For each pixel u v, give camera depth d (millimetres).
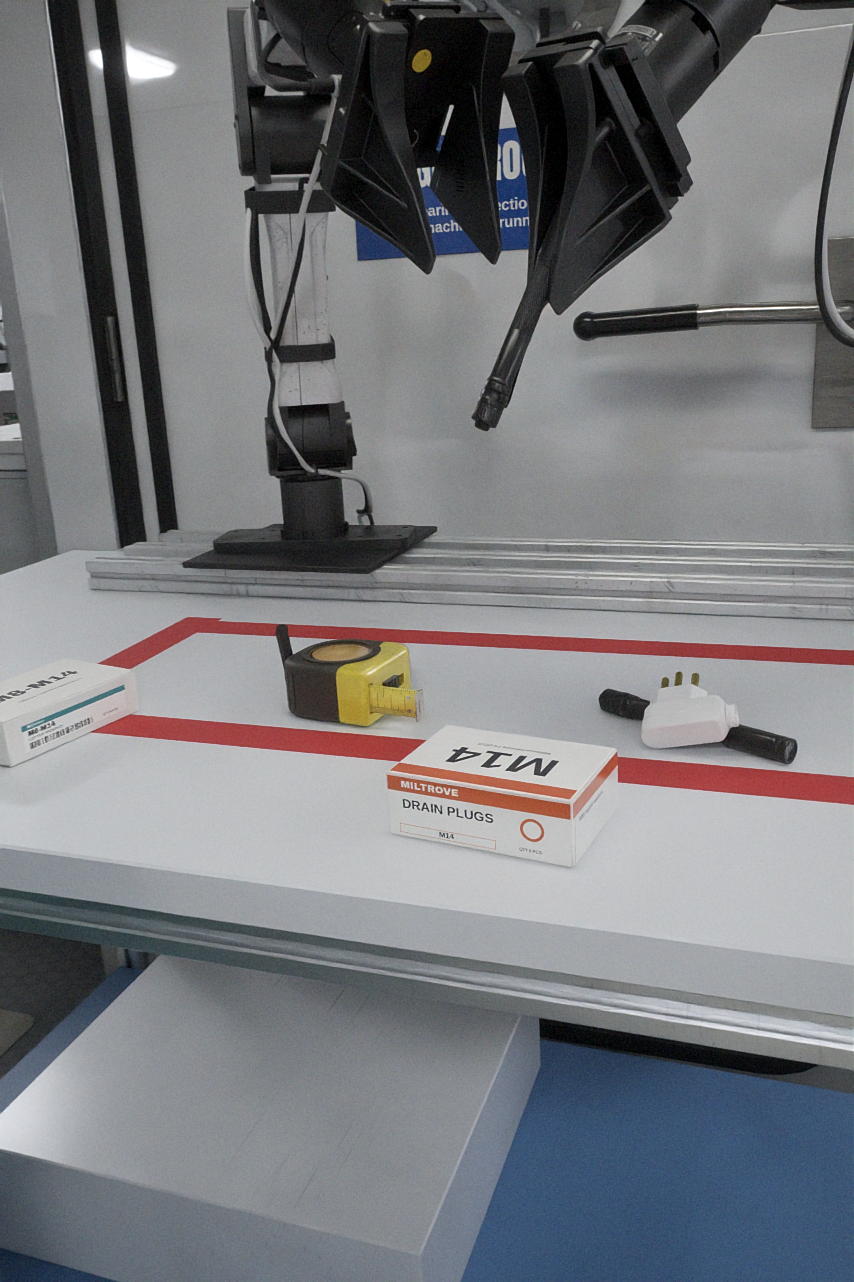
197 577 1088
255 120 910
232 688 805
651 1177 1061
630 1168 1073
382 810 595
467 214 648
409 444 1384
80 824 597
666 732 647
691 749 654
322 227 962
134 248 1415
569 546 1088
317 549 1086
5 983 1832
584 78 538
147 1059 1085
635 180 586
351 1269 875
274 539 1099
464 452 1364
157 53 1342
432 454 1378
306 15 632
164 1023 1140
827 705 712
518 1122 1135
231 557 1074
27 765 682
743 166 1173
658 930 469
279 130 915
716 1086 1178
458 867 530
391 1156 944
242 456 1464
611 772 566
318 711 724
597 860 530
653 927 471
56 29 1341
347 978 540
